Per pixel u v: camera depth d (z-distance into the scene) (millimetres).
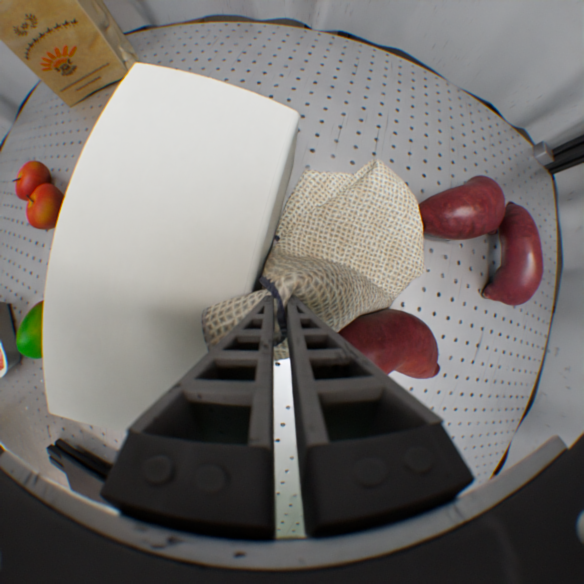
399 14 177
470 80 236
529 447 231
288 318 81
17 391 227
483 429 274
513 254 214
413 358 193
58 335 104
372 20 205
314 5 197
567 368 221
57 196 198
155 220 128
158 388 137
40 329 174
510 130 272
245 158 146
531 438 237
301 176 237
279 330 104
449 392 267
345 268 161
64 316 106
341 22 230
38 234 230
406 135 258
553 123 197
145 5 166
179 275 138
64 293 105
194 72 241
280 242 219
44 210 183
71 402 108
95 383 117
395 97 257
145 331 131
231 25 240
